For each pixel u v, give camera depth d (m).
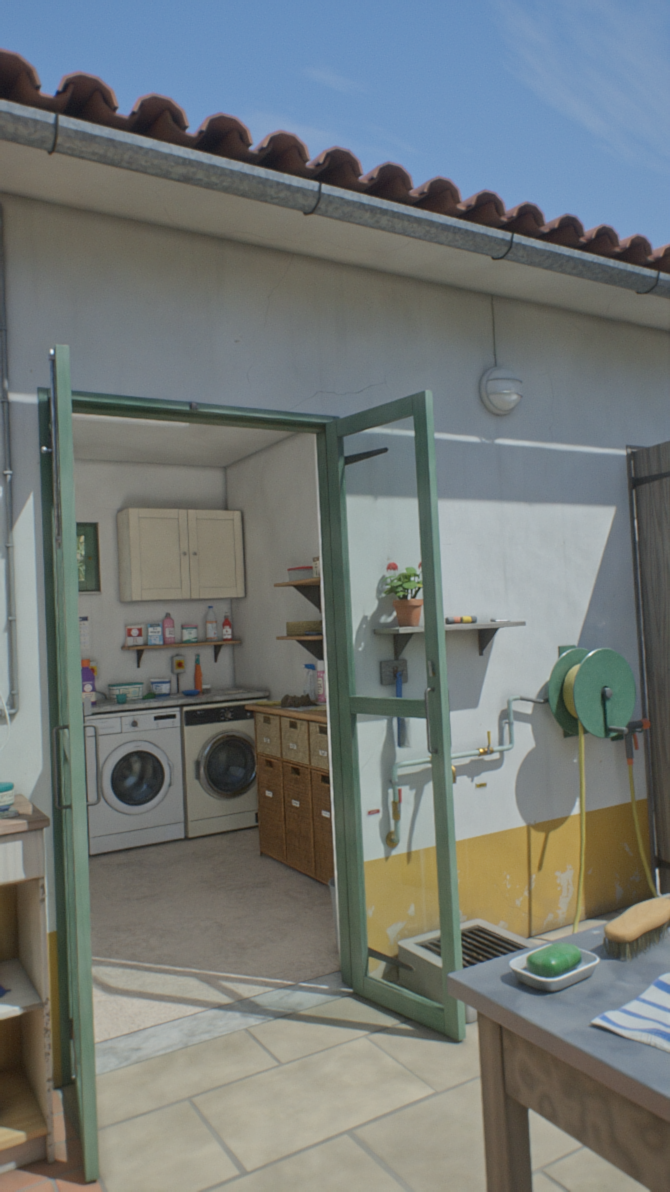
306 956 3.376
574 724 3.575
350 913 3.014
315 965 3.283
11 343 2.543
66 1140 2.233
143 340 2.758
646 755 3.886
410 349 3.320
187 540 5.747
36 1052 2.243
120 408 2.742
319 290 3.118
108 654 5.725
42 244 2.607
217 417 2.917
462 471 3.422
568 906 3.588
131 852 5.090
